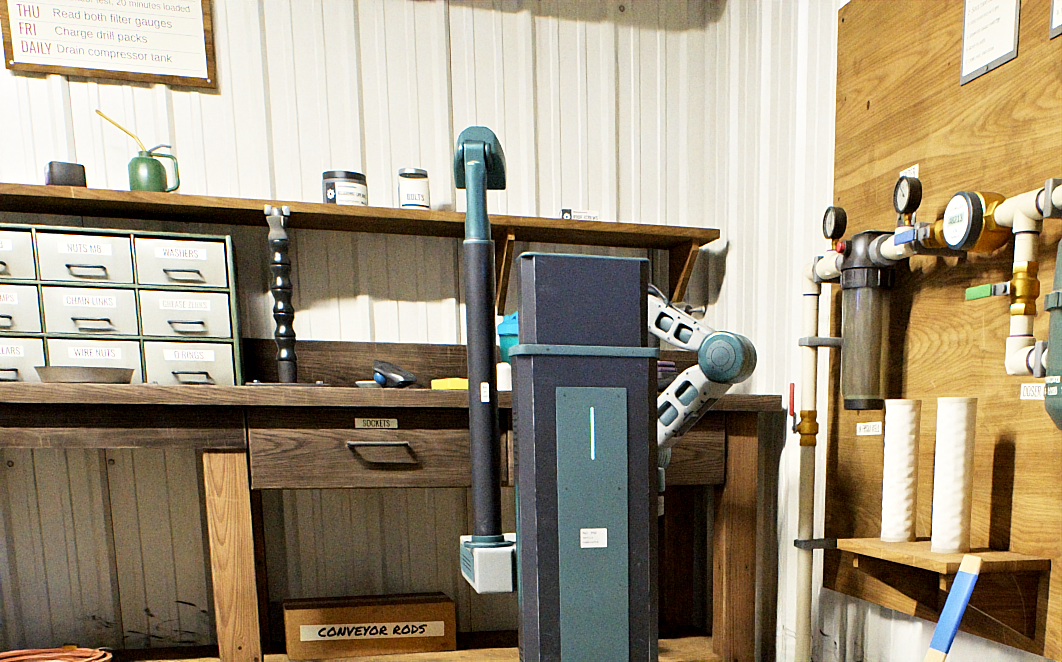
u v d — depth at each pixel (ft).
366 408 8.284
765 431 9.875
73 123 9.118
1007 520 6.284
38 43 8.869
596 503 6.485
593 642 6.638
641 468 6.532
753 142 9.711
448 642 9.874
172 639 10.082
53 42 8.899
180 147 9.388
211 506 8.098
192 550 9.976
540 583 6.483
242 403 7.885
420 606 9.726
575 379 6.321
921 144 6.905
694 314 10.966
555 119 10.277
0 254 8.427
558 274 6.232
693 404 7.252
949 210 5.897
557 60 10.187
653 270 10.834
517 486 6.492
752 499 9.410
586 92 10.322
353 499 10.356
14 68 8.851
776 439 9.653
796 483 9.285
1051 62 5.686
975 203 5.730
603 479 6.470
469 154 6.364
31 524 9.554
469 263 6.472
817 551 8.971
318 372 9.926
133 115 9.230
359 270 9.947
